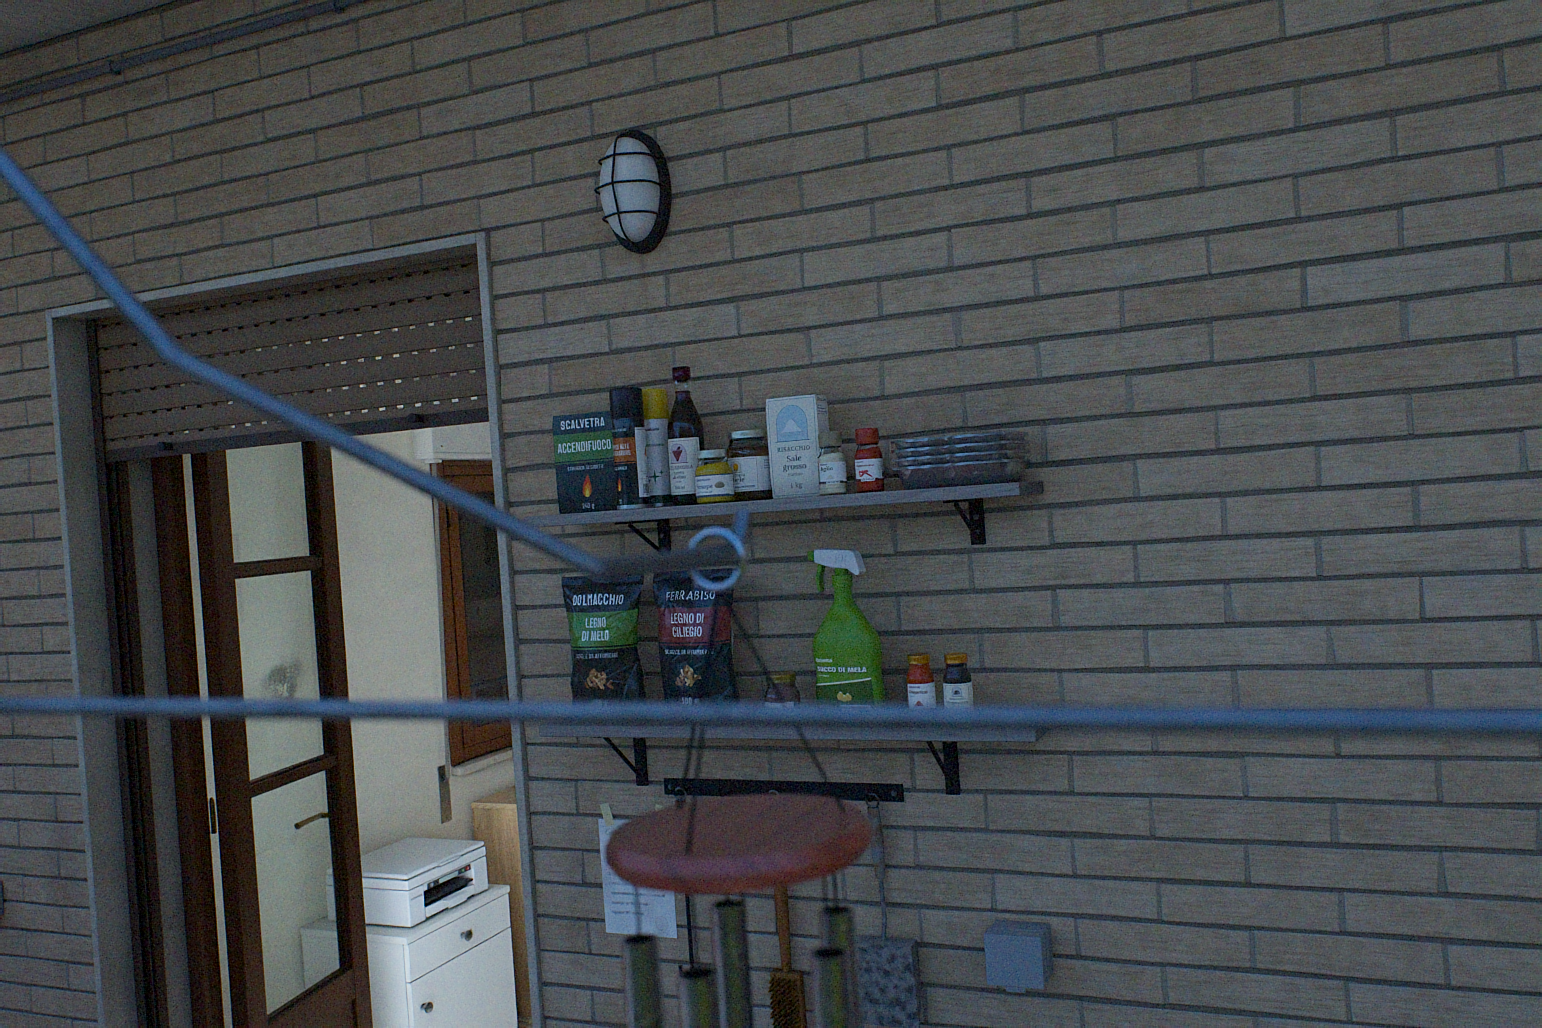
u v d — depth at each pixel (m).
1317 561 1.868
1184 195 1.921
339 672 3.642
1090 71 1.969
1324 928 1.881
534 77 2.374
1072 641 2.013
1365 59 1.817
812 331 2.167
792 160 2.171
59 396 2.891
